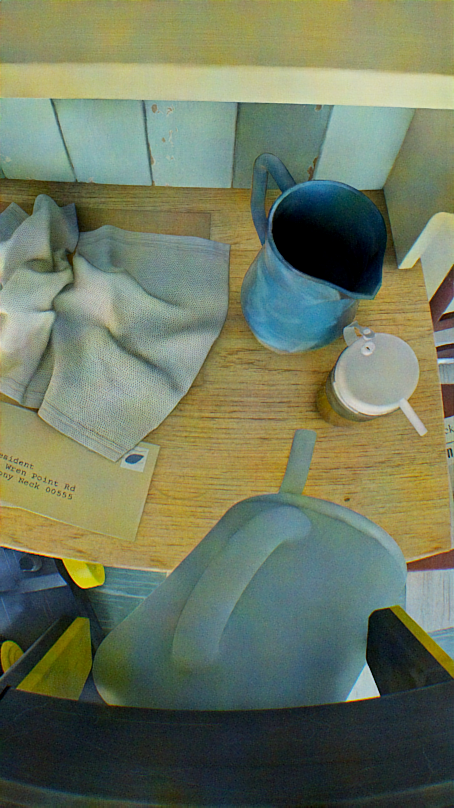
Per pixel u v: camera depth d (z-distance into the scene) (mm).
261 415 430
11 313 463
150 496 377
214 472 392
